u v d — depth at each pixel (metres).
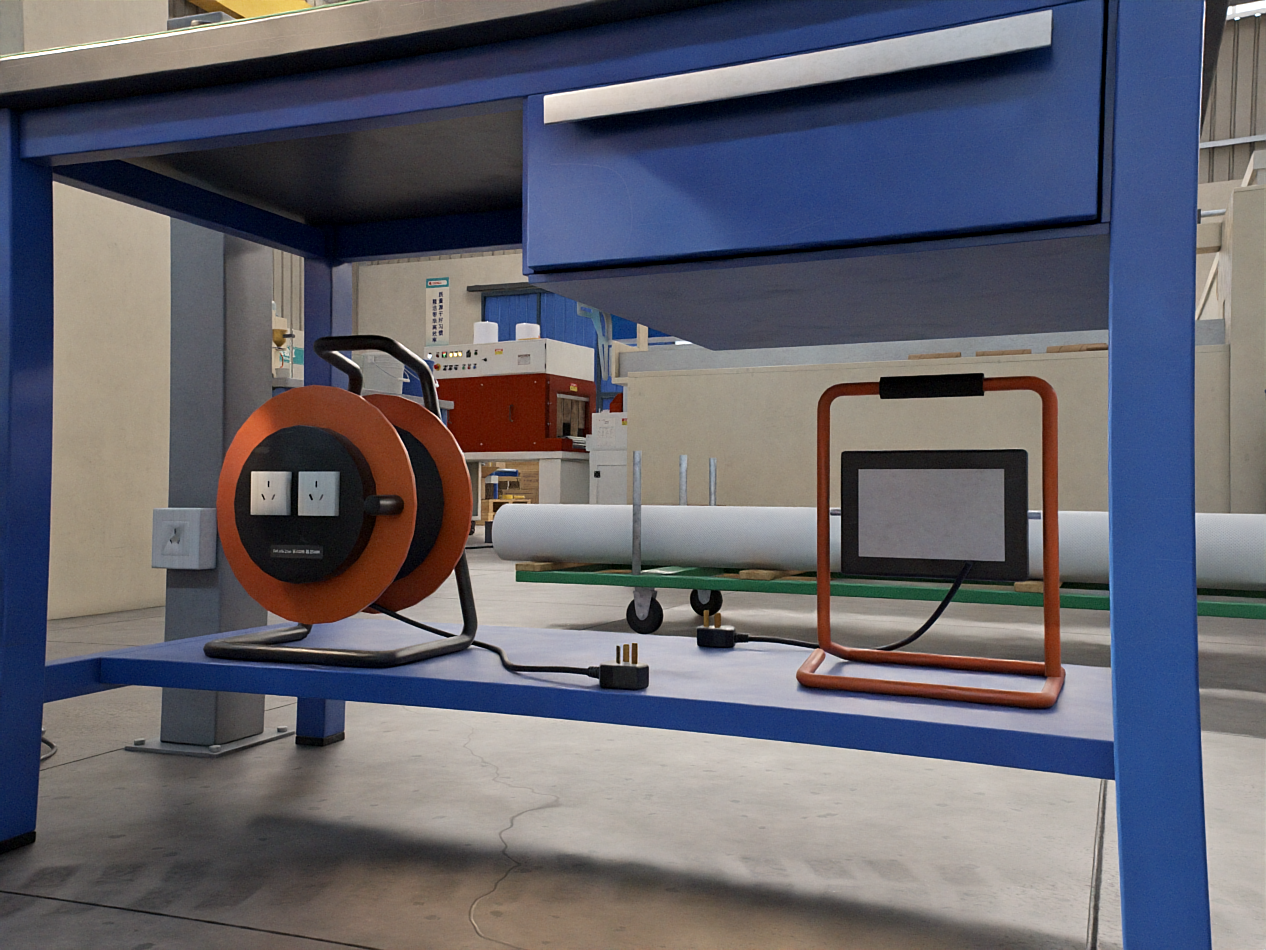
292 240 1.615
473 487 9.797
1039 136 0.811
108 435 3.514
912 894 1.073
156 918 1.018
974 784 1.477
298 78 1.088
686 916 1.006
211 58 1.083
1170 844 0.771
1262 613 2.353
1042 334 5.352
